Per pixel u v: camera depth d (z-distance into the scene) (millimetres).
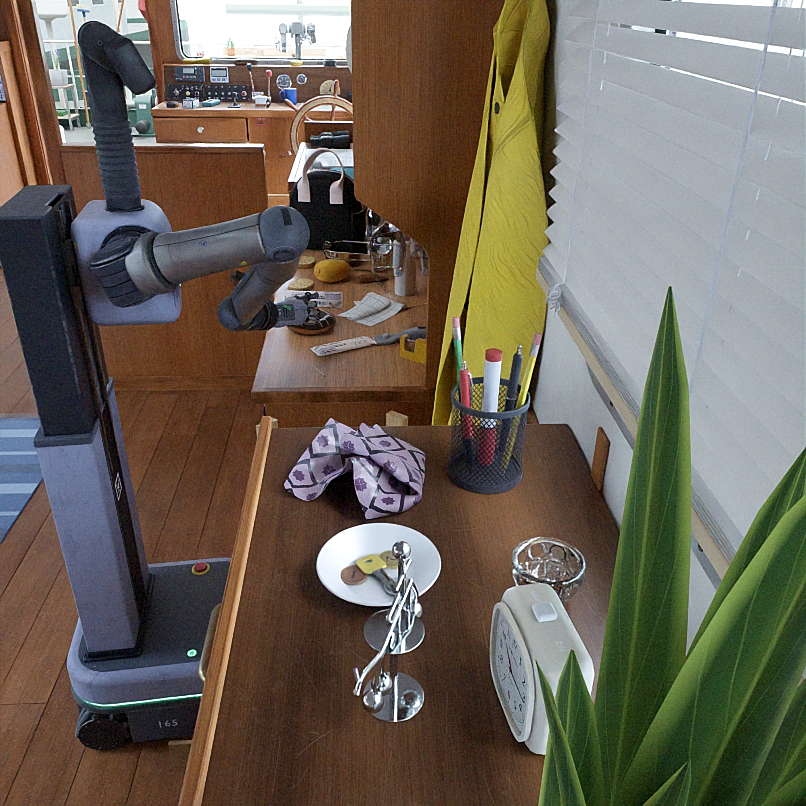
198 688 1748
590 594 672
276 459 855
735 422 429
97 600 1672
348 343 1731
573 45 899
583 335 698
